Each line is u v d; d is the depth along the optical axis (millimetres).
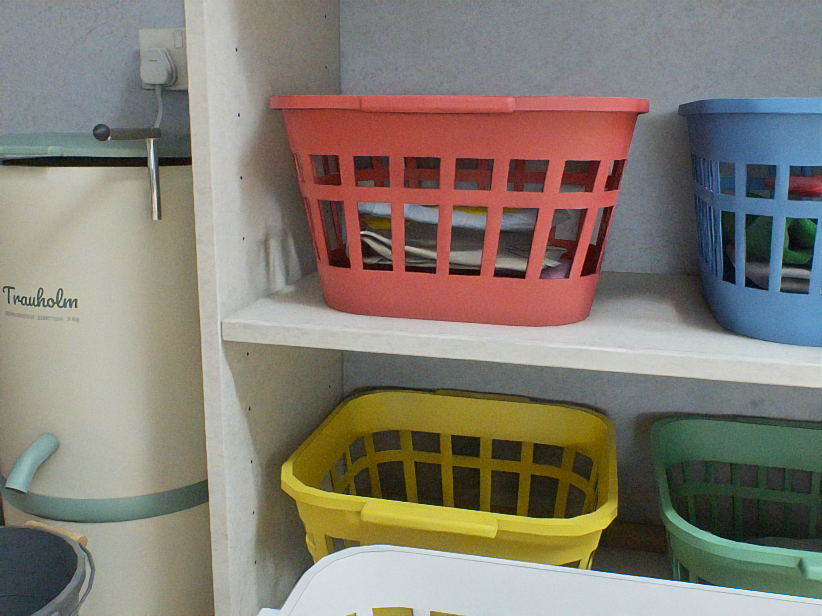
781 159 683
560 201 741
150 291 902
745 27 994
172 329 925
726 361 699
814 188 745
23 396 924
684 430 1073
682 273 1076
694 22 1006
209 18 745
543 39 1052
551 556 816
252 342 804
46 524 898
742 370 697
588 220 756
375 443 1240
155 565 974
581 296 797
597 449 1064
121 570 963
